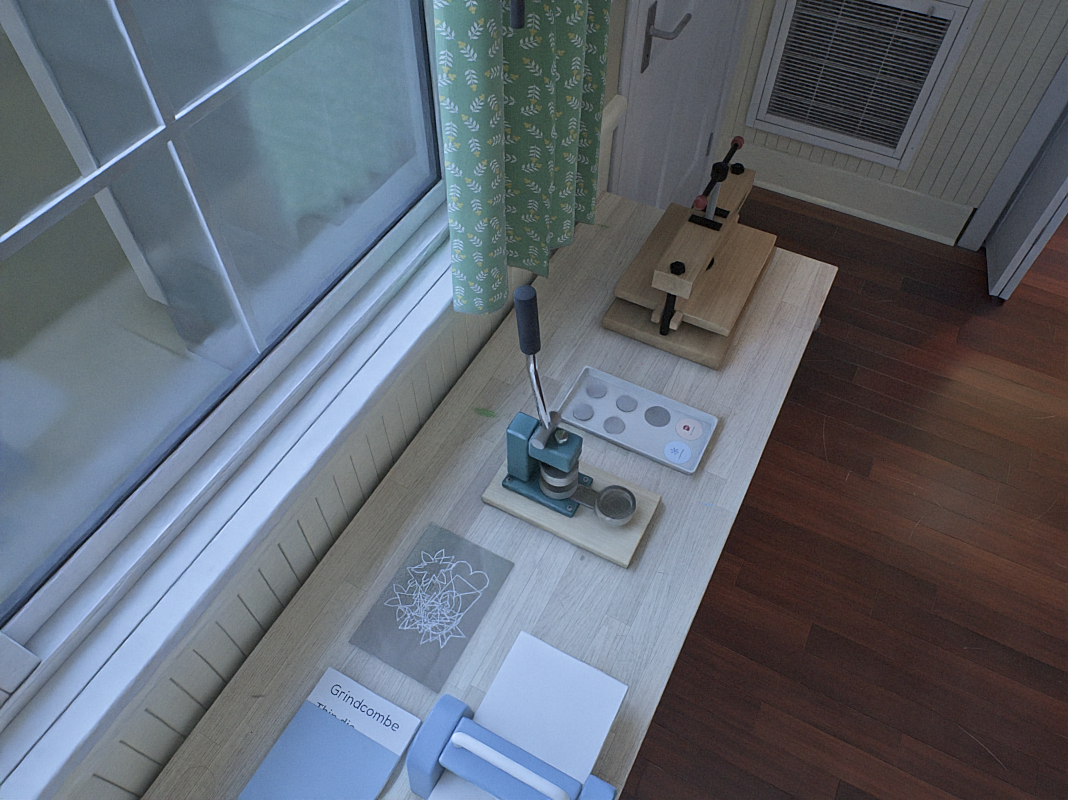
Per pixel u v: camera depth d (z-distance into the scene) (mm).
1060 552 2028
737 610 1928
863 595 1953
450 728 909
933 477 2172
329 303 1117
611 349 1453
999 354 2459
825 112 2702
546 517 1208
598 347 1456
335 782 978
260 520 954
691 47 2050
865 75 2541
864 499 2127
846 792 1671
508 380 1406
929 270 2702
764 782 1684
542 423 1105
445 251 1262
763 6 2530
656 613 1133
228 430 1016
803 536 2057
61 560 847
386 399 1159
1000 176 2537
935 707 1782
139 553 906
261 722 1036
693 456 1300
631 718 1041
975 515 2097
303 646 1101
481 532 1214
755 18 2570
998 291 2586
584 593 1152
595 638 1109
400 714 1031
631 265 1474
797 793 1670
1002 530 2068
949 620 1912
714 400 1379
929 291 2637
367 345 1134
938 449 2231
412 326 1158
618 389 1389
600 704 992
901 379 2394
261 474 995
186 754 1010
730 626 1903
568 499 1213
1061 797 1663
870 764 1706
